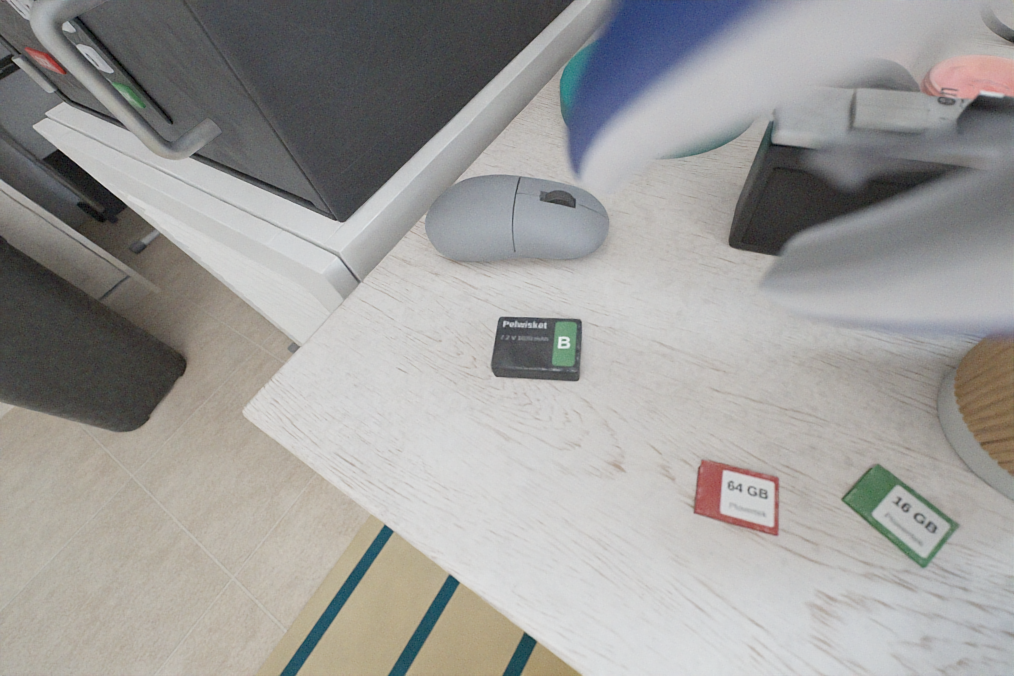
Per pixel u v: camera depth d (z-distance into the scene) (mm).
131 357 1043
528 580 177
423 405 224
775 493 180
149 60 263
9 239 1060
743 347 218
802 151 189
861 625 156
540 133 331
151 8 213
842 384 202
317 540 914
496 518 191
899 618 156
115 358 1010
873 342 211
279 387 242
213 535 948
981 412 162
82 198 1494
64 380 925
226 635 843
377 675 775
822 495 179
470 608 810
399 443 215
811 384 204
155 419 1124
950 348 204
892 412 193
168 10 206
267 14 213
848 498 176
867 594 161
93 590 920
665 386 213
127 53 272
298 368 247
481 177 260
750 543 174
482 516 192
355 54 260
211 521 965
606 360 224
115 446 1097
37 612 912
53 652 868
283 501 967
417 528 193
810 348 213
